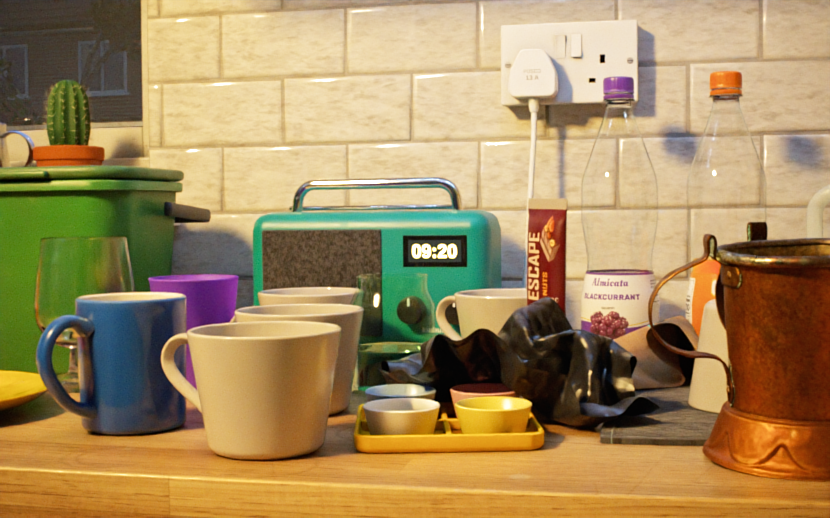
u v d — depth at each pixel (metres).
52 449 0.742
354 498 0.642
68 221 1.062
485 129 1.238
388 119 1.261
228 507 0.659
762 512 0.593
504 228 1.238
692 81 1.188
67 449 0.742
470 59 1.239
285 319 0.828
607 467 0.677
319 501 0.646
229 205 1.306
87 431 0.803
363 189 1.186
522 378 0.785
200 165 1.312
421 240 1.126
